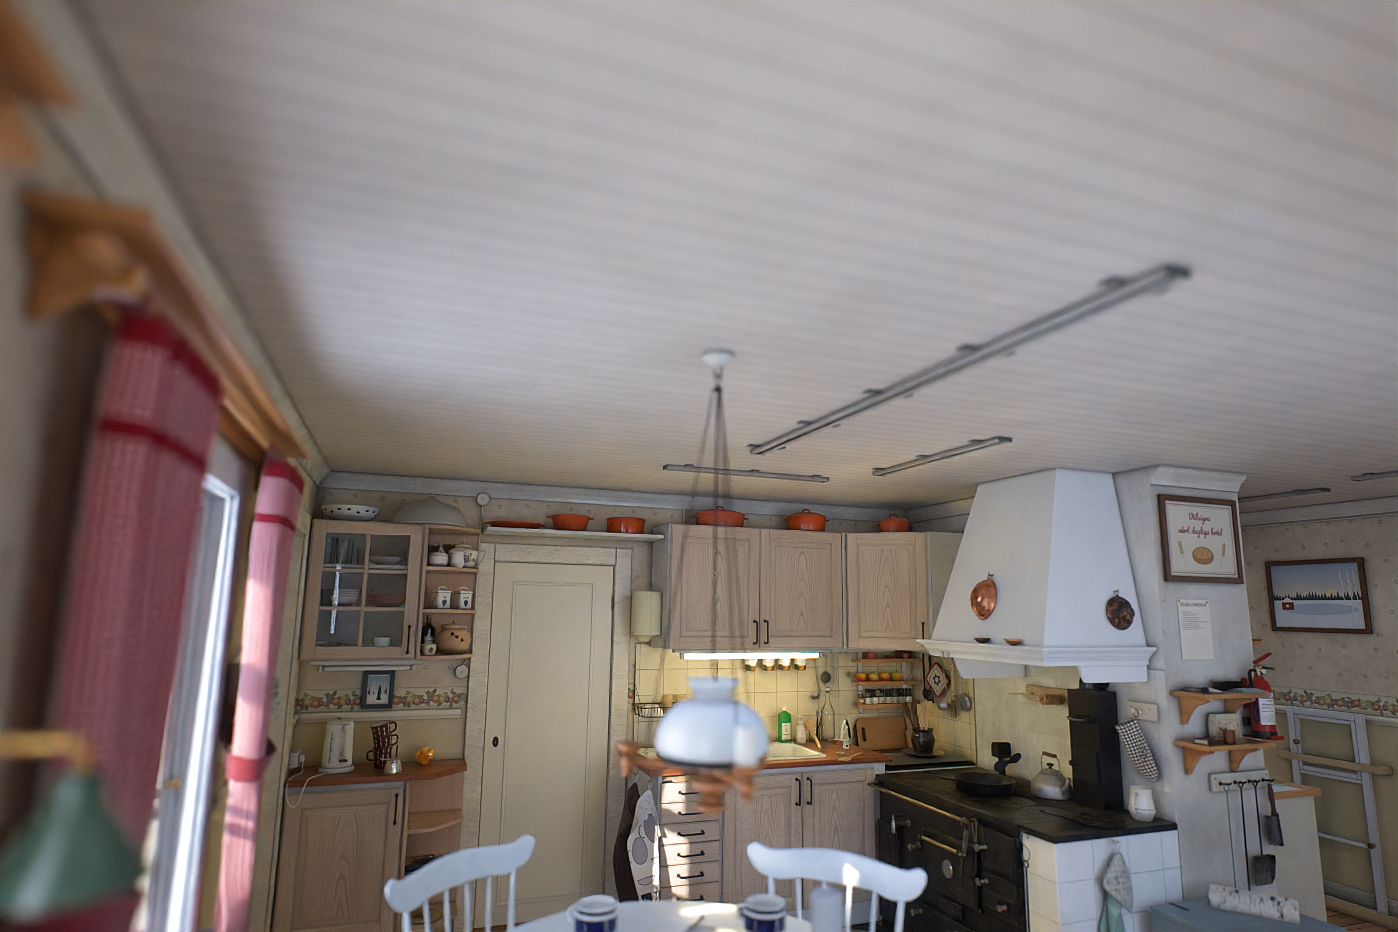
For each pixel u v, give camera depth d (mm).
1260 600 5266
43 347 1075
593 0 923
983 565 4058
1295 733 4939
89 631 1054
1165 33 962
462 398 2707
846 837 4352
